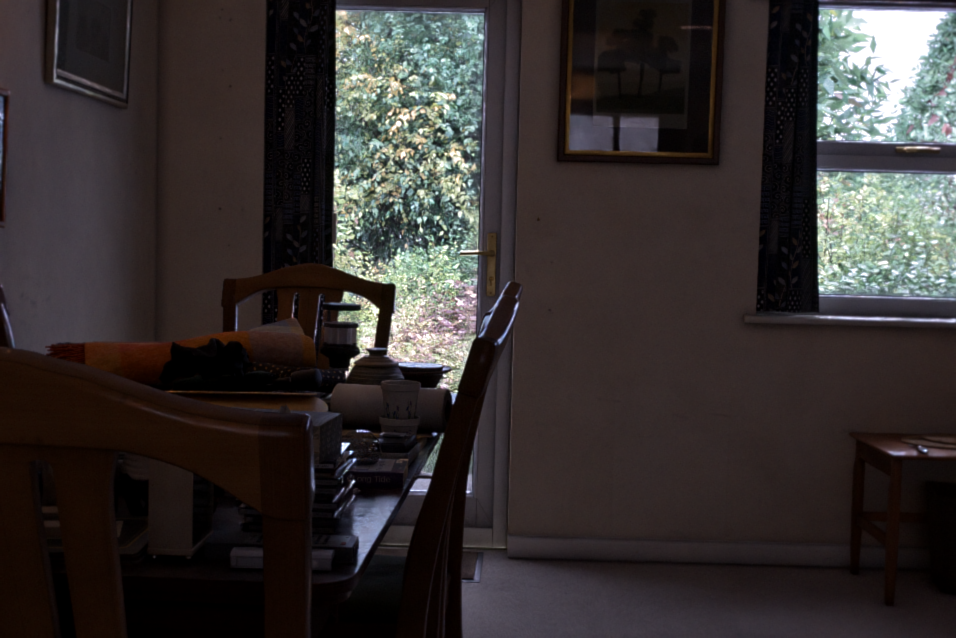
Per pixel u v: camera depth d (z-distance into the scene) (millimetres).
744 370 4371
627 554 4405
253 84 4329
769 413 4380
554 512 4414
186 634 1467
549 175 4336
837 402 4374
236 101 4333
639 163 4329
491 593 3978
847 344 4360
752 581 4197
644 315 4363
